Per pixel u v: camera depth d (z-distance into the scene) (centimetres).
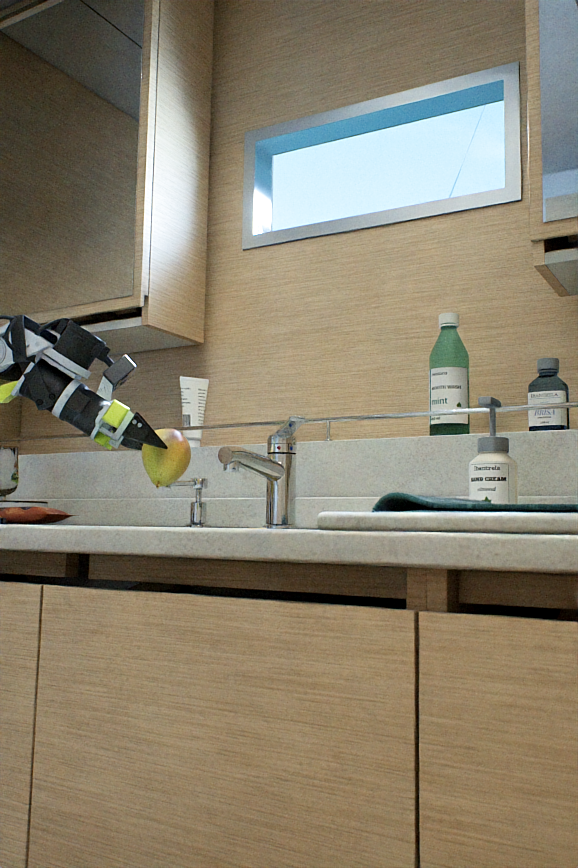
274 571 68.0
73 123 155.1
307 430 146.4
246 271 156.9
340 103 151.0
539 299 128.9
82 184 151.9
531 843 50.9
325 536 59.8
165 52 150.5
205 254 158.4
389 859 55.5
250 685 62.8
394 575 62.4
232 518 131.8
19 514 123.9
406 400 137.8
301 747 60.0
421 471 117.2
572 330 125.8
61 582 86.7
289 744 60.5
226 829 62.5
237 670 63.6
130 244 143.7
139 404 166.0
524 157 132.7
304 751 59.8
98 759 69.9
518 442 110.4
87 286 148.1
